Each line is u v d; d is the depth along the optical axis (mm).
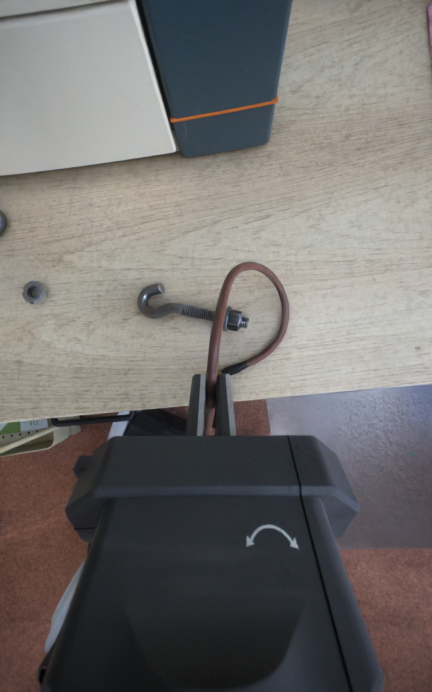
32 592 1002
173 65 198
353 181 273
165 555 79
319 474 98
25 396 285
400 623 899
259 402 985
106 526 85
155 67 268
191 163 290
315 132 281
